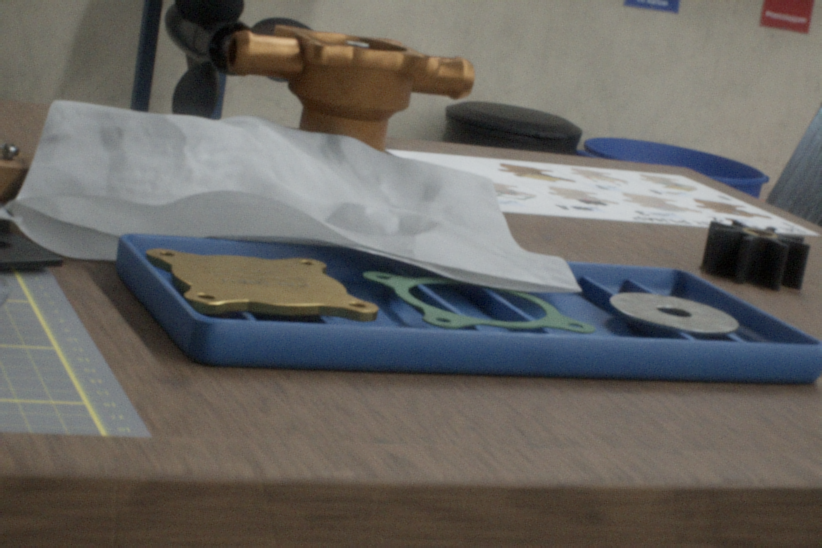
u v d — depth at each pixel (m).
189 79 3.063
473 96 3.918
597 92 4.028
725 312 0.701
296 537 0.295
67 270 0.631
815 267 0.875
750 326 0.685
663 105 4.101
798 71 4.211
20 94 3.550
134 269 0.605
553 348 0.590
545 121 3.666
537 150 3.625
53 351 0.524
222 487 0.287
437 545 0.306
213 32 3.051
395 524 0.301
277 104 3.757
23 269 0.610
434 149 1.042
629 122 4.080
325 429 0.505
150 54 3.351
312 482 0.293
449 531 0.306
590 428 0.547
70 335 0.542
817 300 0.796
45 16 3.524
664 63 4.071
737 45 4.129
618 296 0.679
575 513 0.314
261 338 0.547
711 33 4.094
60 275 0.622
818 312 0.771
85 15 3.553
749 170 3.953
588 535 0.317
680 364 0.613
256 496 0.290
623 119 4.072
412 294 0.653
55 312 0.564
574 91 4.006
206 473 0.287
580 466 0.320
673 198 1.007
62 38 3.549
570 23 3.954
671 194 1.020
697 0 4.056
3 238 0.626
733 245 0.814
